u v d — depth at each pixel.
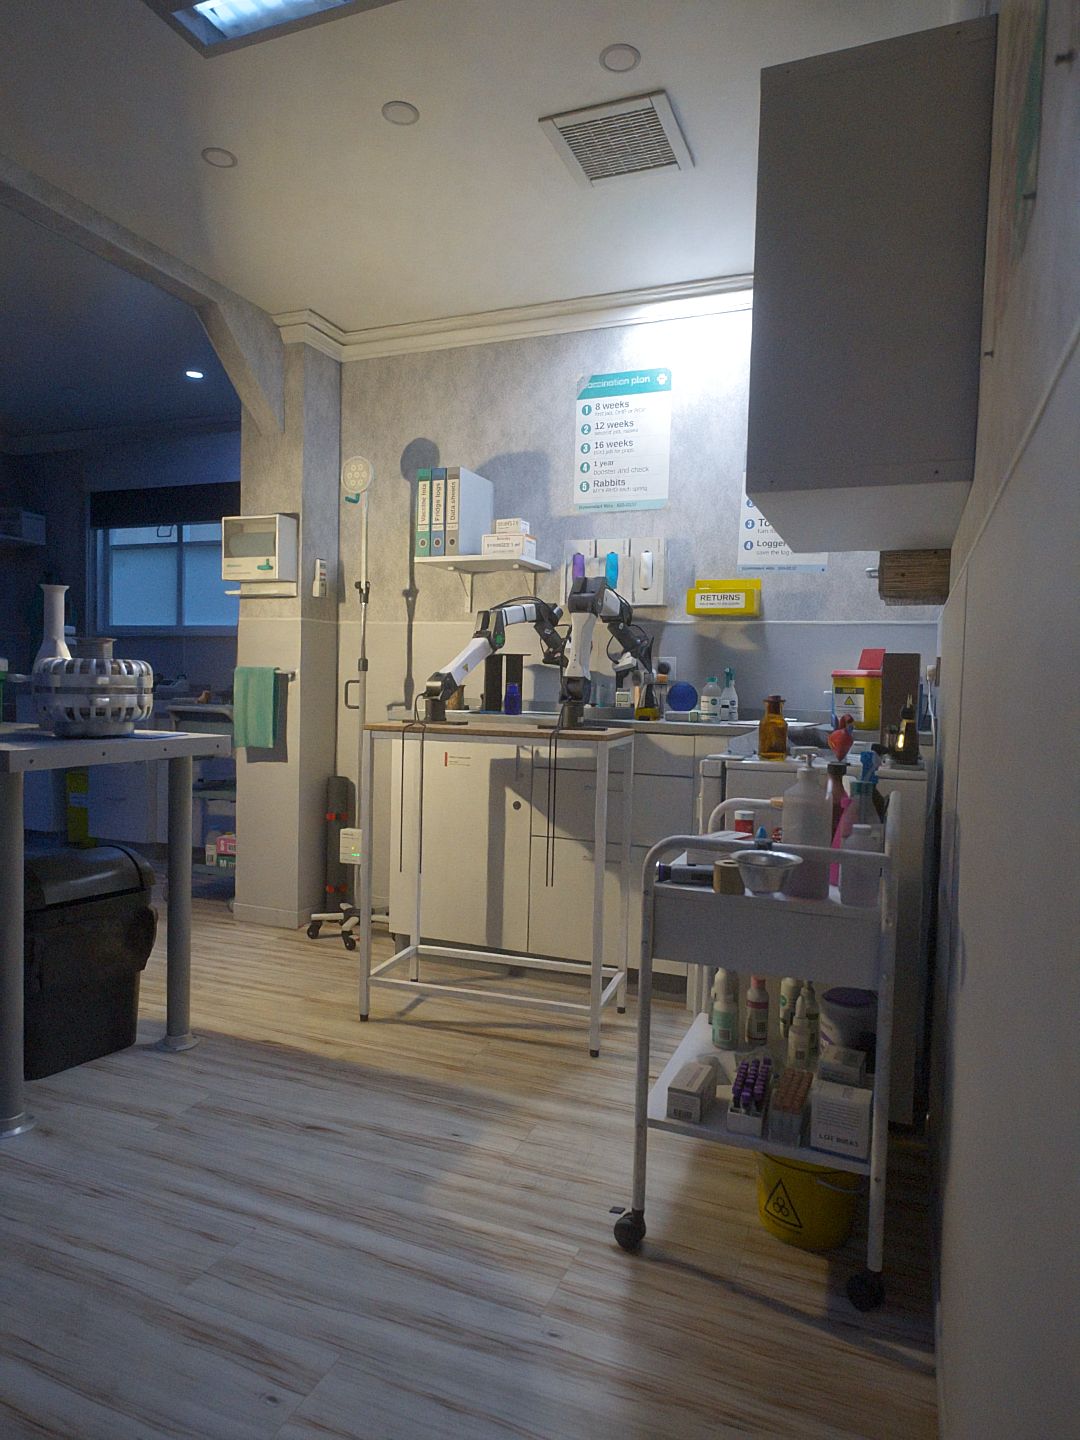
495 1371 1.323
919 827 2.007
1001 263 1.159
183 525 5.142
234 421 4.964
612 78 2.046
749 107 2.136
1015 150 1.049
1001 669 0.896
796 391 1.640
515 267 2.989
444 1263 1.562
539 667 3.403
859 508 1.792
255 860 3.645
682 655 3.193
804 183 1.623
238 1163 1.864
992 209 1.394
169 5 1.857
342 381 3.695
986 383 1.343
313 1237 1.626
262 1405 1.253
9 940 1.946
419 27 1.902
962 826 1.349
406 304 3.308
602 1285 1.516
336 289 3.196
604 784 2.391
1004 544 0.923
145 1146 1.922
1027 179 0.898
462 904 3.089
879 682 2.597
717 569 3.141
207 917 3.718
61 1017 2.251
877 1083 1.448
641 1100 1.598
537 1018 2.699
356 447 3.681
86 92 2.147
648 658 2.961
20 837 1.956
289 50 1.983
